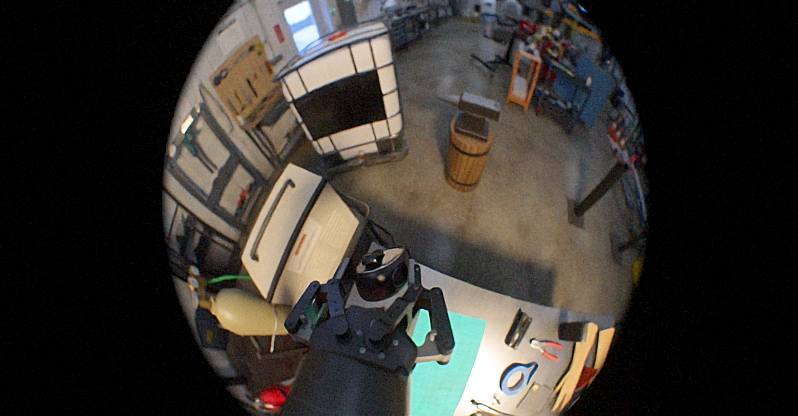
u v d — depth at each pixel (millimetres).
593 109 1455
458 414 257
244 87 1180
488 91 2329
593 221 1152
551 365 254
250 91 1294
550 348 288
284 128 2113
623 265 731
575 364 196
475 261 1273
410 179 1697
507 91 2326
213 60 560
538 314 358
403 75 2794
